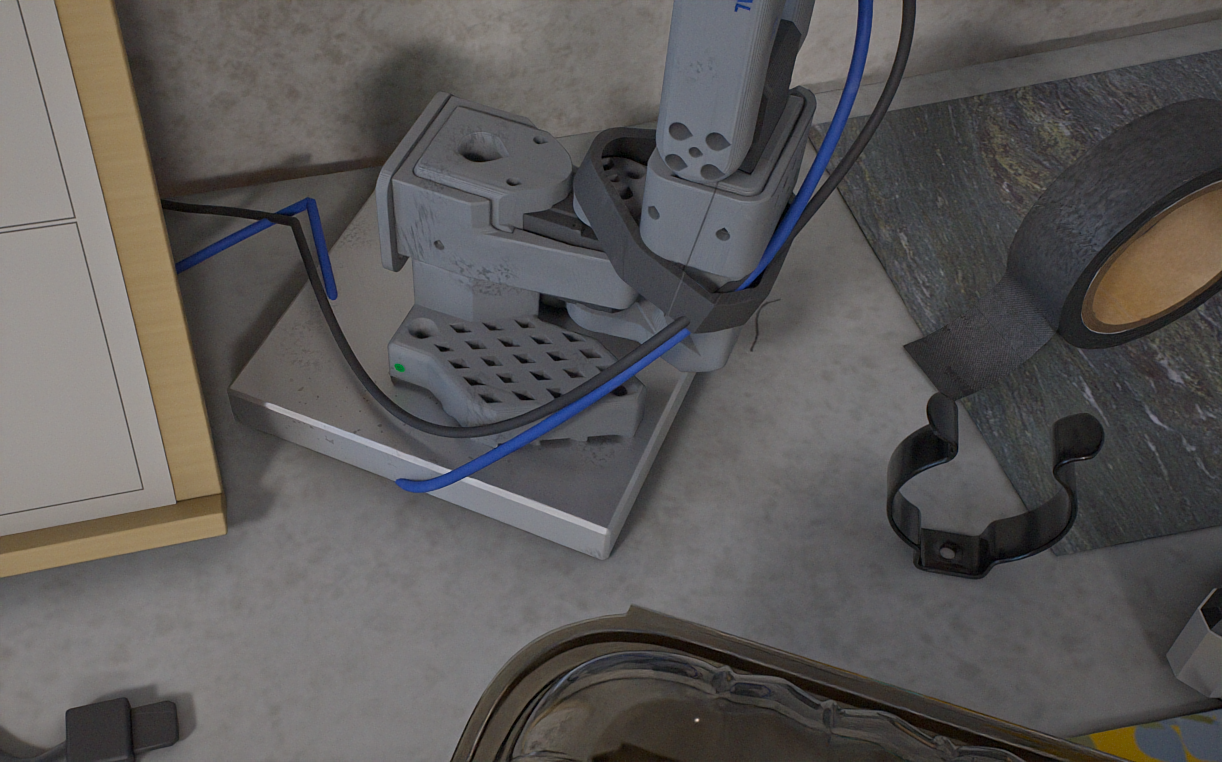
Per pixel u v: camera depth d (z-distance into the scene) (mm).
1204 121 428
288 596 422
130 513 427
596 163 391
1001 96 565
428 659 408
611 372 398
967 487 446
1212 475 446
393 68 533
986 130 552
